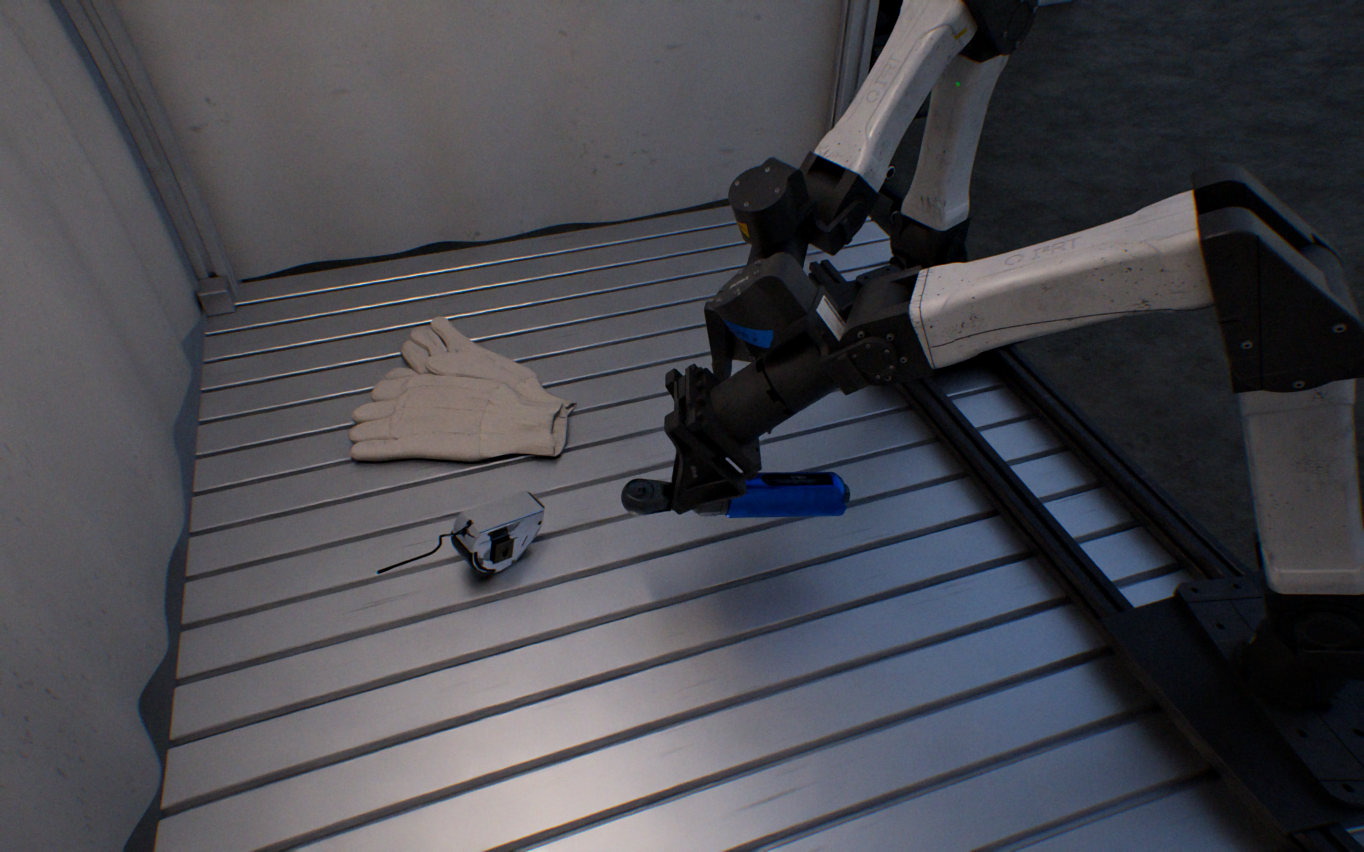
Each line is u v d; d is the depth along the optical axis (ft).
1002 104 12.874
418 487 3.258
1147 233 1.833
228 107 3.801
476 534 2.797
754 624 2.823
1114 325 8.895
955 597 2.910
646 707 2.607
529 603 2.877
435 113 4.086
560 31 4.033
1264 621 2.475
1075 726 2.579
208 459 3.358
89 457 2.573
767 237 2.783
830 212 2.902
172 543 3.032
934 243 3.470
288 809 2.386
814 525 3.134
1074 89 13.262
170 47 3.591
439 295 4.189
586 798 2.408
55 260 2.620
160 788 3.856
